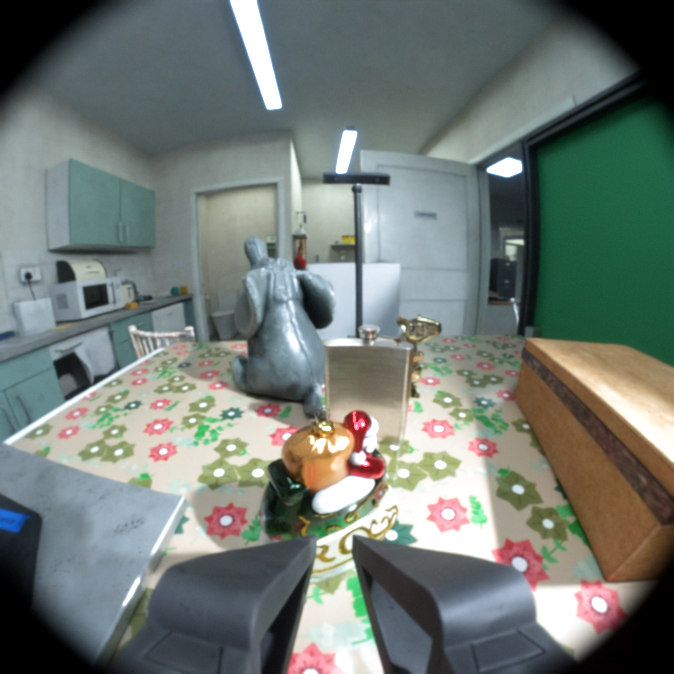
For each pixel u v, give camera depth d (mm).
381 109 1872
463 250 1928
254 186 2433
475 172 1740
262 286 341
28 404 707
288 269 396
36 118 802
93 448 235
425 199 1810
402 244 1903
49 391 837
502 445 253
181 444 273
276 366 355
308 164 3315
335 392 280
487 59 1027
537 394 269
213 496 202
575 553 109
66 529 117
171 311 2140
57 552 97
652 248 276
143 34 726
